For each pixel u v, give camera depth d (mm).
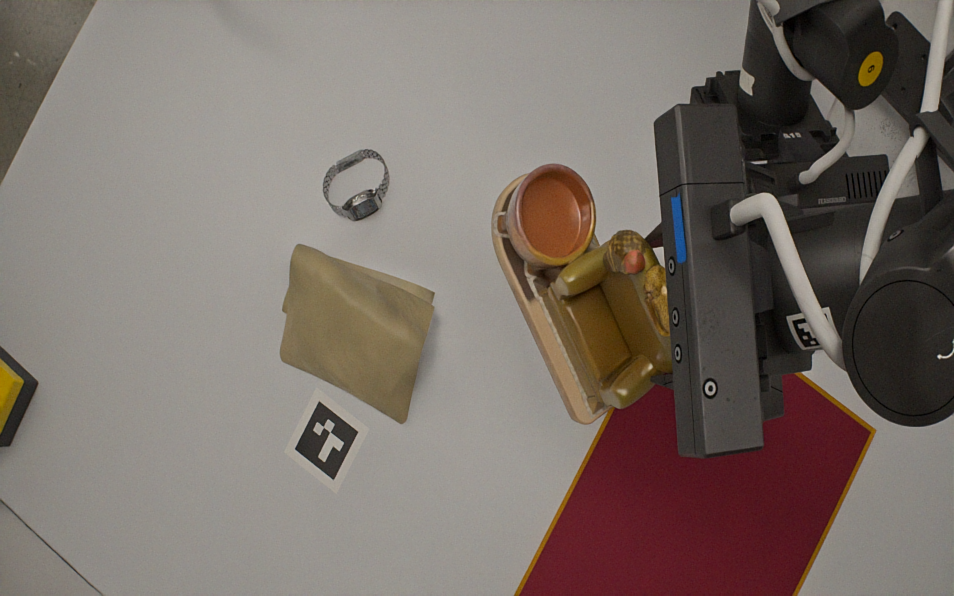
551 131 956
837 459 930
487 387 938
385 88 959
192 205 949
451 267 946
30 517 925
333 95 958
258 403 935
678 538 924
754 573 921
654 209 951
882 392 383
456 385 938
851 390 939
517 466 932
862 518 929
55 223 948
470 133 956
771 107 740
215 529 926
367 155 946
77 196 950
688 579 921
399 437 934
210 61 960
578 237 604
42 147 954
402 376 894
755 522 925
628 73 961
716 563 922
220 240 947
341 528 927
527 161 954
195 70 960
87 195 950
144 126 955
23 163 952
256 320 941
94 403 934
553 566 921
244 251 946
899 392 379
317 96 958
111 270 944
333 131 955
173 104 957
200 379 937
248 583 922
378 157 941
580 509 925
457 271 946
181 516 927
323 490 929
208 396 935
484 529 928
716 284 406
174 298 942
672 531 924
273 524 927
